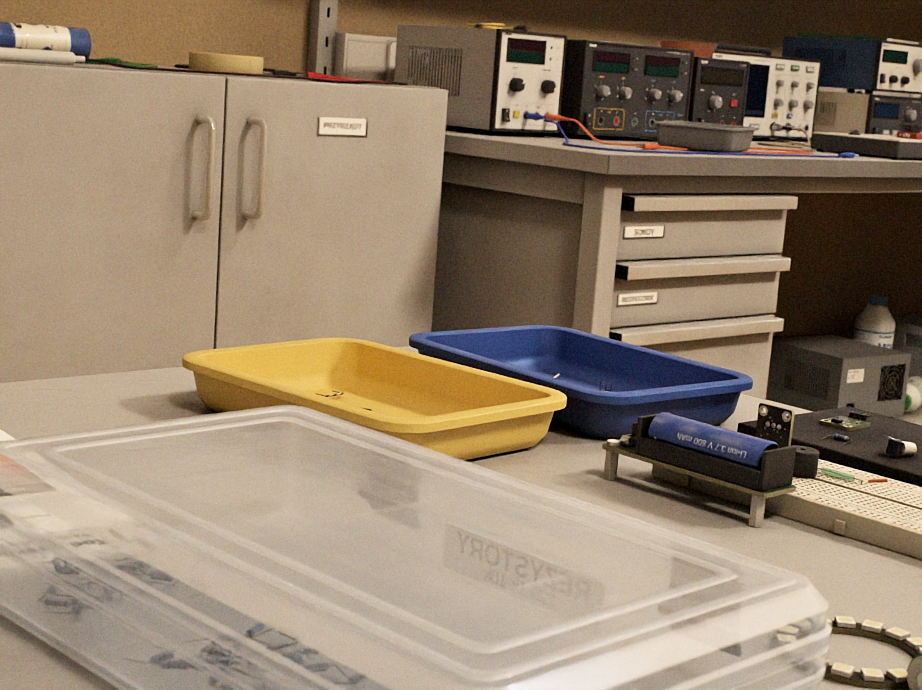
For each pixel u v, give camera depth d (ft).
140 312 6.560
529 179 7.455
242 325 6.932
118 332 6.506
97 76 6.216
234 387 1.981
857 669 1.306
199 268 6.720
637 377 2.354
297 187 6.995
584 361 2.444
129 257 6.473
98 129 6.264
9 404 2.008
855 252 12.818
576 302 7.244
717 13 11.038
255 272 6.926
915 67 10.317
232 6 8.295
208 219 6.704
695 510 1.753
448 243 8.105
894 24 12.575
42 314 6.250
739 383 2.150
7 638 1.236
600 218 7.092
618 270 7.268
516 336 2.457
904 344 12.013
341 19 8.801
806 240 12.310
